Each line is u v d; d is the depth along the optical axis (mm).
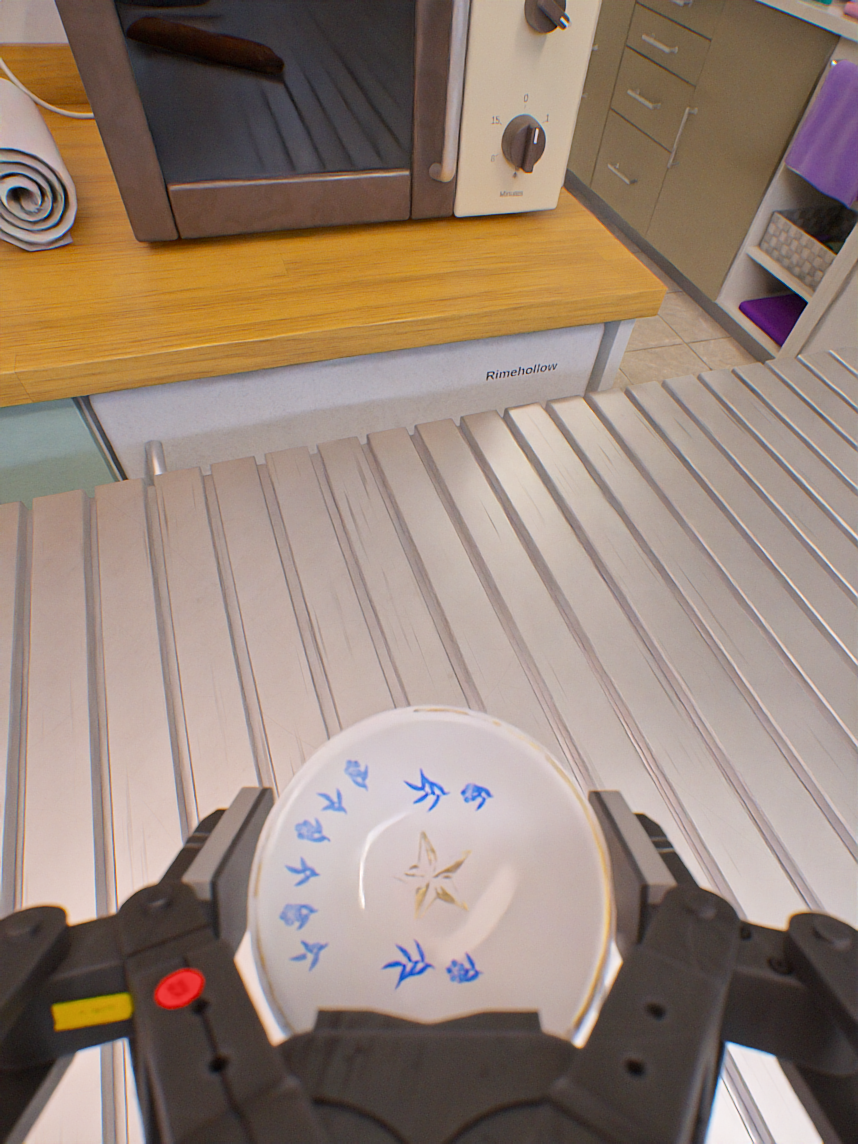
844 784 387
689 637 445
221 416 593
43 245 565
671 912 98
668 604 462
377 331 539
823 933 92
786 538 512
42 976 87
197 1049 68
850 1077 91
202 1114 61
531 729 395
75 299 523
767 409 618
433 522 494
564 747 401
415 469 529
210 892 106
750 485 558
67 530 464
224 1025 71
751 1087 293
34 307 512
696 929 94
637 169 2396
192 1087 63
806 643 449
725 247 2072
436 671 415
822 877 352
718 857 355
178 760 375
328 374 595
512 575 468
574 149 2753
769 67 1772
